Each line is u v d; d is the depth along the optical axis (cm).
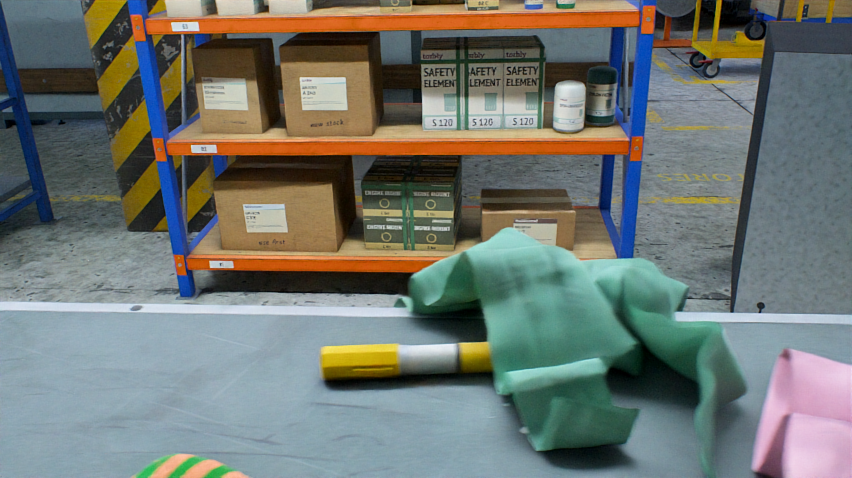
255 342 53.1
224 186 240.7
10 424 45.1
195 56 227.0
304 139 228.1
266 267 244.5
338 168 248.6
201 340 53.5
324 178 239.7
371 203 241.2
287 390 47.6
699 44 568.3
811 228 198.5
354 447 42.3
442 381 48.0
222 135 234.5
